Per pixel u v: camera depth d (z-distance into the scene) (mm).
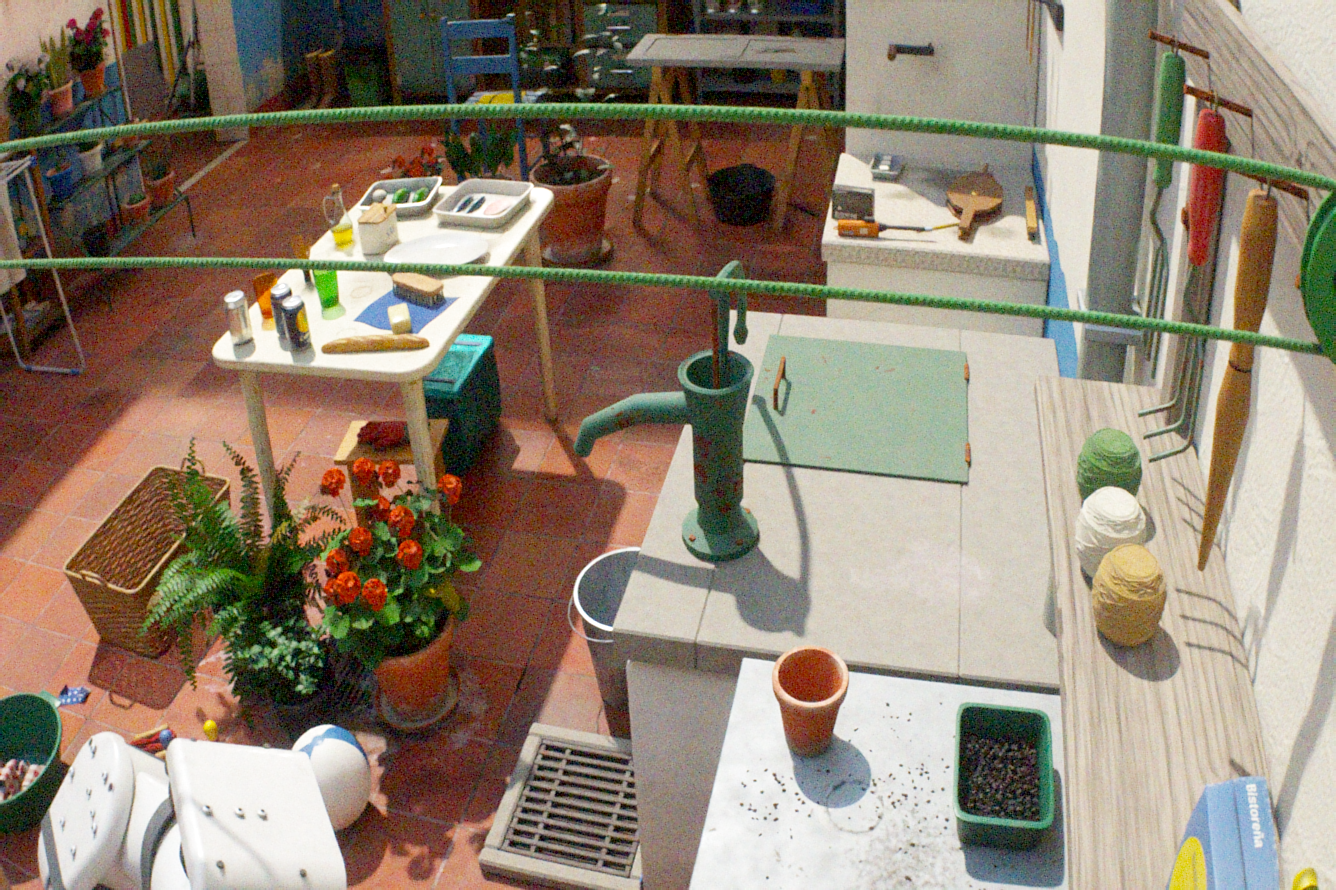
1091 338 1494
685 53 4793
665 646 1854
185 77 7724
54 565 3386
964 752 1430
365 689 2887
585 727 2728
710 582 1946
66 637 3093
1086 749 848
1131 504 981
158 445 3937
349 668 2949
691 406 1889
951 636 1787
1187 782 803
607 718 2747
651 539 2052
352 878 2394
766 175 5169
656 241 4988
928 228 2788
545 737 2666
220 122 523
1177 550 1029
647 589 1942
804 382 2435
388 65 6973
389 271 537
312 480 3674
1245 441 972
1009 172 3163
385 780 2624
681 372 1899
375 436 3328
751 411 2357
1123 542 965
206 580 2555
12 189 4773
